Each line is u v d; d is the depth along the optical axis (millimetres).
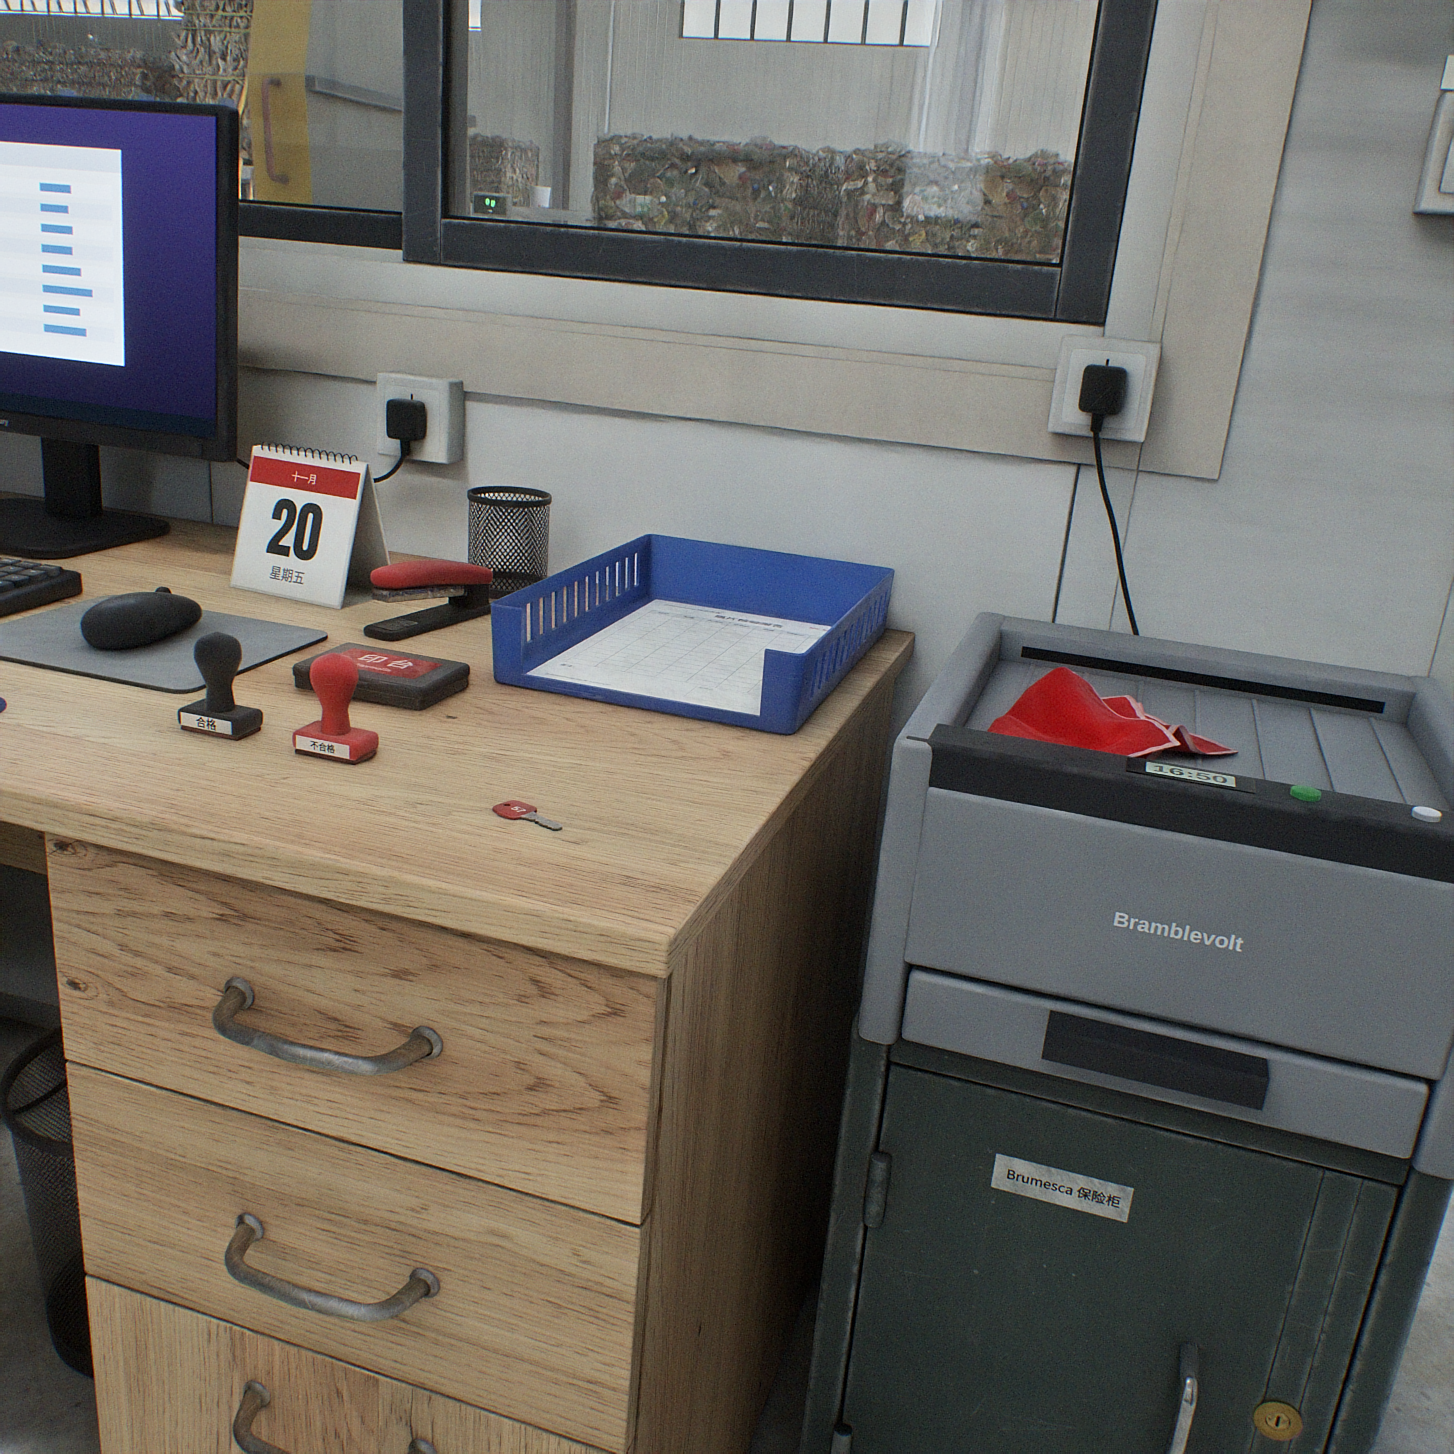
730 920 852
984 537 1287
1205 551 1229
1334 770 1000
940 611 1321
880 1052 1020
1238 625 1239
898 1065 1021
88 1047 880
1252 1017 880
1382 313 1132
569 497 1408
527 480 1417
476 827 806
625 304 1354
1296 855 843
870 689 1140
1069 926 901
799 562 1317
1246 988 876
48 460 1465
